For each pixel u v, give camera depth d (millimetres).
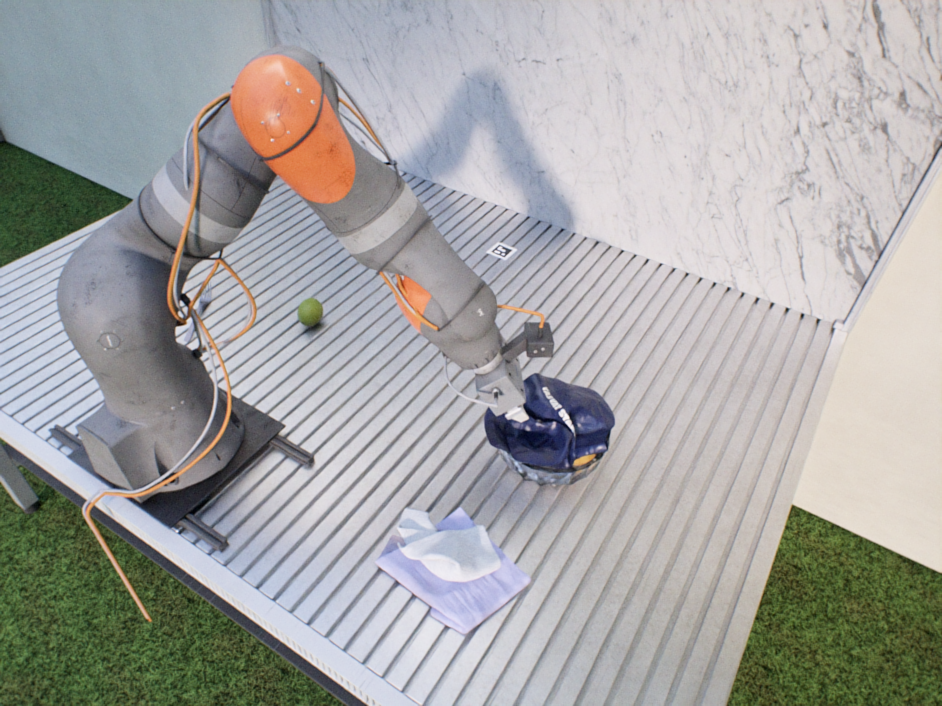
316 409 1441
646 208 1806
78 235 1867
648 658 1072
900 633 1890
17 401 1417
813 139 1494
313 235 1927
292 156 868
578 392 1351
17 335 1564
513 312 1695
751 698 1746
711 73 1530
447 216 2014
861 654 1842
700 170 1669
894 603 1955
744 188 1636
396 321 1669
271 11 2127
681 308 1750
